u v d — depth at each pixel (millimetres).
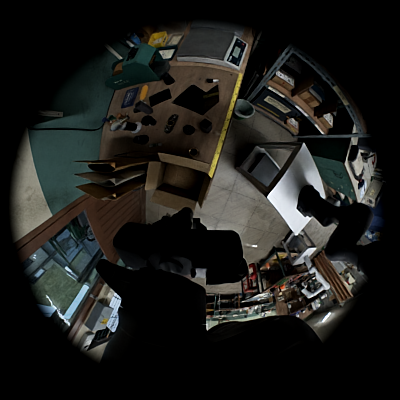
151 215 1555
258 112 749
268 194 422
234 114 747
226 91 234
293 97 230
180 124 333
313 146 505
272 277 1545
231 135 965
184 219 195
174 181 439
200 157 390
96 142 336
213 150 372
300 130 676
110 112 275
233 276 110
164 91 245
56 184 156
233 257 125
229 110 282
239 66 130
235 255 128
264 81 237
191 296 66
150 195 1405
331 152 290
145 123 295
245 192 1241
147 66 101
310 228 1337
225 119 305
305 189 348
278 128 783
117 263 855
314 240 1480
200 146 370
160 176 392
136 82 185
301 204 375
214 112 296
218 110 289
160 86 230
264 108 602
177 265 122
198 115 309
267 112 656
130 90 212
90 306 249
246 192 1239
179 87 238
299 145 289
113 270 72
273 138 871
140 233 153
